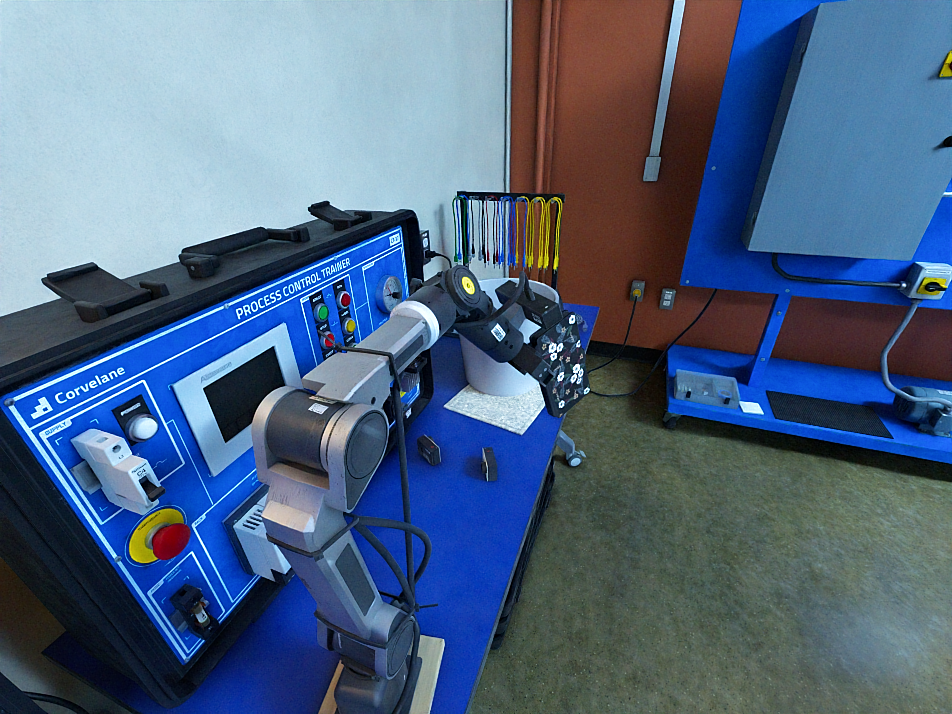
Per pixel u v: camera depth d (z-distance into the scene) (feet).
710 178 5.855
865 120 4.570
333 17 3.314
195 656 1.875
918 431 5.937
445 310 1.572
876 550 5.064
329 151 3.496
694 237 6.260
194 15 2.368
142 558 1.573
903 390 6.067
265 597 2.128
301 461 1.111
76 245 2.034
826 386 6.950
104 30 2.009
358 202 3.945
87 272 1.513
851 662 4.057
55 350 1.196
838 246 5.160
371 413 1.112
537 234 8.142
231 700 1.823
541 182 7.700
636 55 6.683
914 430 5.964
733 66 5.240
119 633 1.473
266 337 1.932
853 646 4.175
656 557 5.052
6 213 1.797
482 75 6.102
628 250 8.074
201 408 1.684
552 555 5.109
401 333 1.398
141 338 1.456
